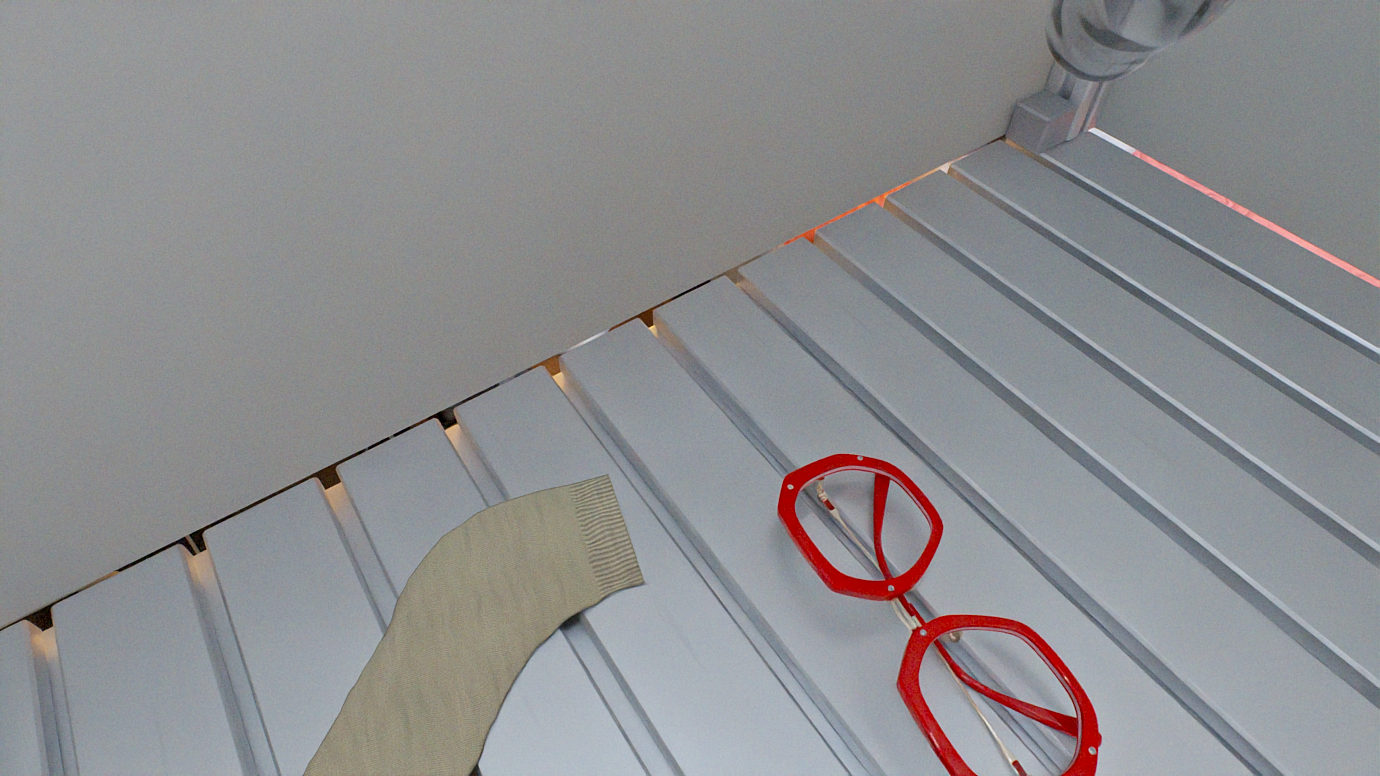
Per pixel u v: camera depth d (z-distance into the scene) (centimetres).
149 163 23.9
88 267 24.7
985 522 33.9
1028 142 51.6
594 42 30.3
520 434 37.1
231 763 27.7
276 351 30.5
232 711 29.2
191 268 26.6
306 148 26.4
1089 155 51.7
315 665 30.0
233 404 30.9
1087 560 32.7
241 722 29.5
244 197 26.2
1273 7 42.3
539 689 29.3
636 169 35.6
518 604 31.3
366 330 32.4
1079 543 33.2
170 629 30.9
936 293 43.2
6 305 24.0
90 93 21.9
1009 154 51.8
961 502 34.5
